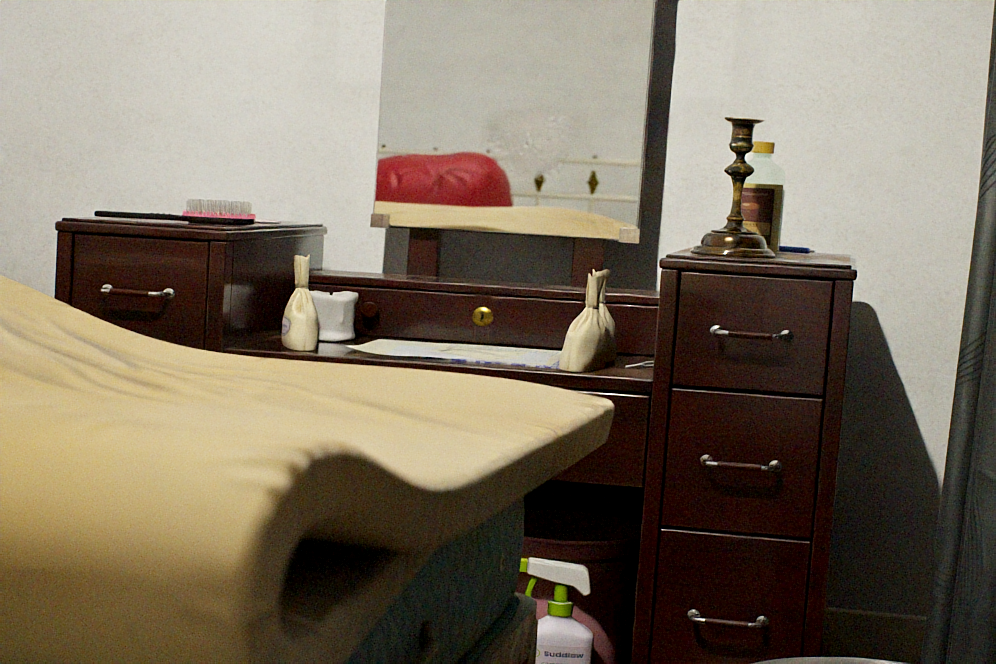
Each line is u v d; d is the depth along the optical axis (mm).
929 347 2693
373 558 950
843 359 2178
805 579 2213
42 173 2934
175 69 2875
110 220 2345
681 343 2215
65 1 2900
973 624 1766
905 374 2703
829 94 2686
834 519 2743
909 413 2707
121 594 711
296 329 2348
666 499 2237
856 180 2690
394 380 1381
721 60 2712
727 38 2707
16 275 2959
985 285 1855
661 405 2225
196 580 705
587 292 2287
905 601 2734
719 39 2709
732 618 2235
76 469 745
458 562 1323
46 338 1378
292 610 833
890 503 2725
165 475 736
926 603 2729
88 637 717
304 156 2848
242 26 2848
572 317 2552
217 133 2872
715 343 2207
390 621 1127
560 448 1236
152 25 2876
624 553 2460
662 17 2722
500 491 1077
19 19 2917
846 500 2737
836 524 2743
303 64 2835
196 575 706
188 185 2889
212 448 756
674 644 2252
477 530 1382
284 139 2852
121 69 2892
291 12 2831
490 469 1048
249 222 2412
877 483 2726
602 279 2290
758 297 2192
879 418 2716
